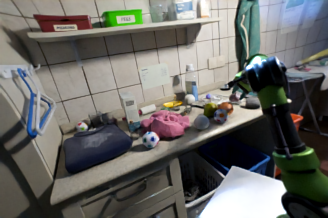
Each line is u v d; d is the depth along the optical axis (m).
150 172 0.705
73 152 0.687
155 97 1.216
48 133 0.741
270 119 0.391
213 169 1.176
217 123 0.856
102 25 0.951
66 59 0.916
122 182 0.657
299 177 0.363
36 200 0.624
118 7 0.962
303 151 0.362
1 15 0.794
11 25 0.806
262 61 0.388
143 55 1.098
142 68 1.116
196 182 1.402
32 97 0.593
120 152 0.694
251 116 0.886
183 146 0.723
